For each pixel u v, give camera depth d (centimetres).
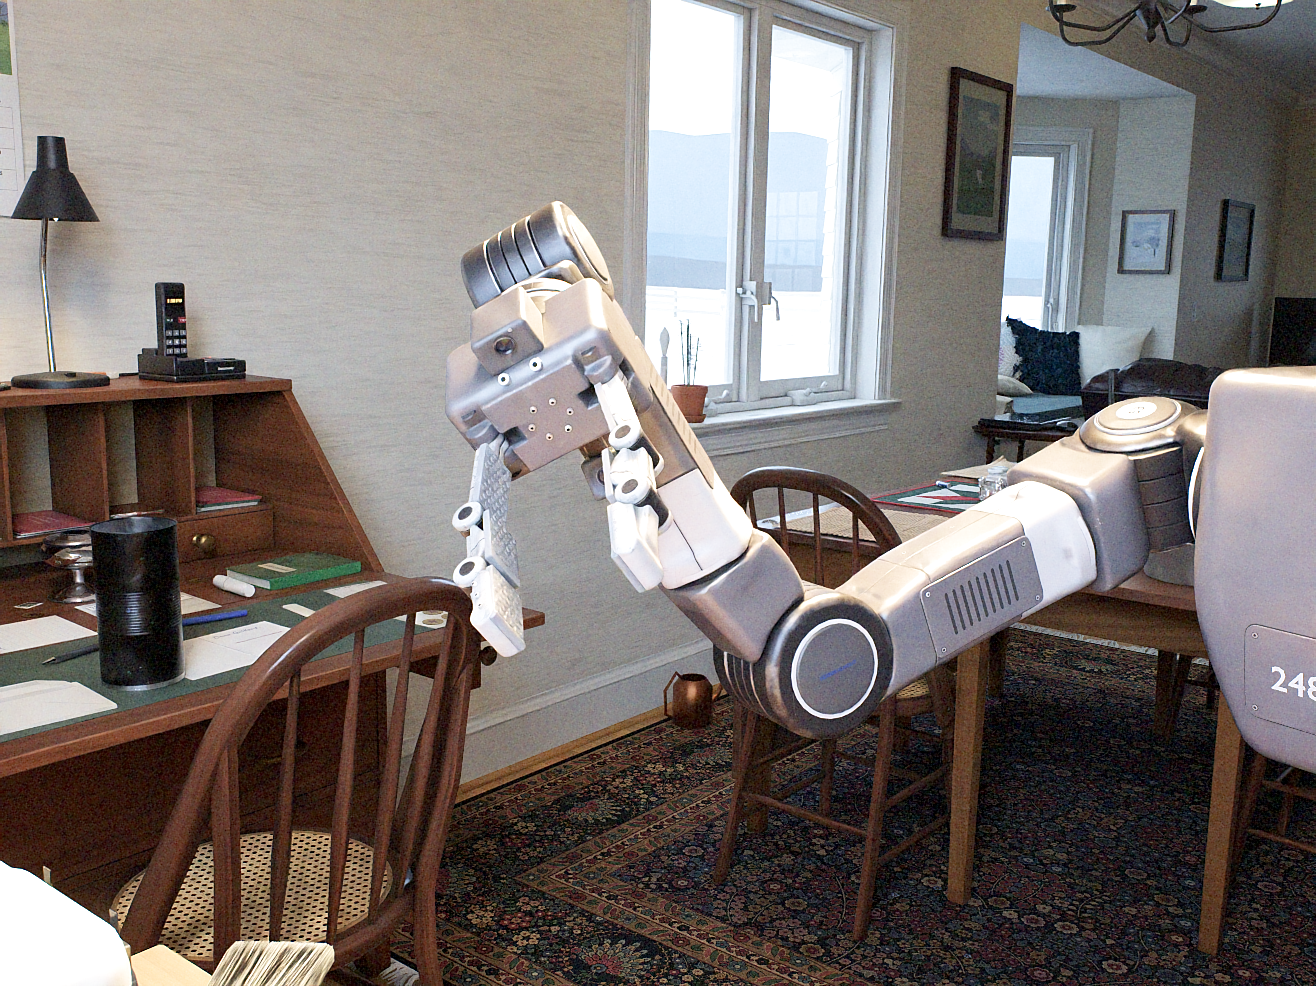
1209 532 86.1
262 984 88.4
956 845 260.8
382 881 160.5
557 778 323.4
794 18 403.3
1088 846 290.5
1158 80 652.2
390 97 274.8
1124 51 606.5
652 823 298.0
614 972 233.4
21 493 219.0
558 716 340.7
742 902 261.0
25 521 211.0
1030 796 318.5
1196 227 726.6
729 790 318.1
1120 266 732.2
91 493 213.8
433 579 151.7
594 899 260.8
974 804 259.7
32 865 178.0
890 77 438.9
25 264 219.0
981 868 278.4
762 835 292.8
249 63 247.6
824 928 251.0
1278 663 83.2
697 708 360.2
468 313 300.1
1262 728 85.9
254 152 250.8
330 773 217.4
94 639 176.3
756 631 80.1
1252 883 273.9
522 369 62.5
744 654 80.9
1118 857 285.2
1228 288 792.0
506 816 300.1
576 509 338.6
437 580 152.0
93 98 224.7
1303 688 82.2
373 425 282.1
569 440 64.5
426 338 291.0
